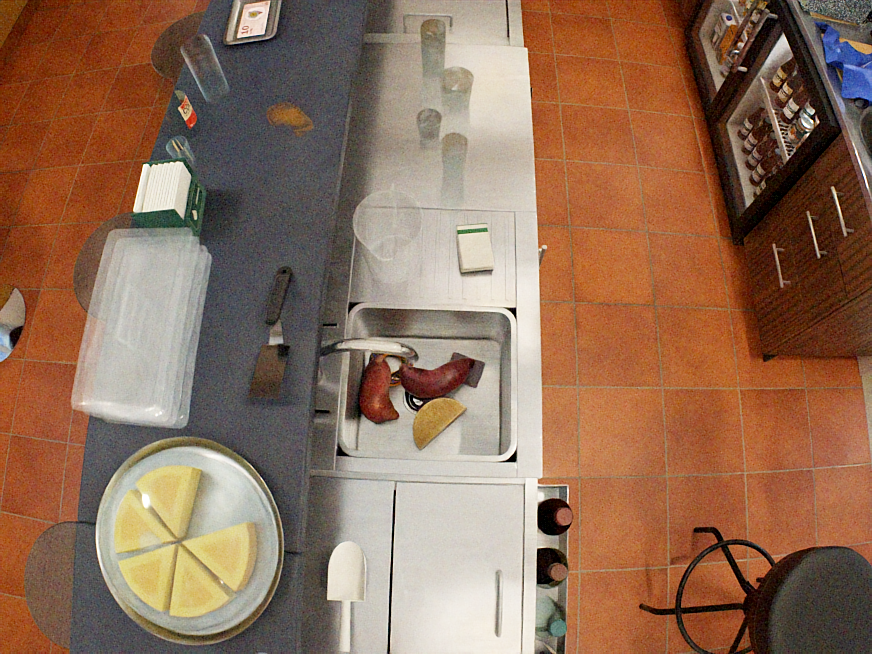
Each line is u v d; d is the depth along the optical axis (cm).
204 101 111.8
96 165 236.7
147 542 78.6
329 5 121.7
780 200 187.7
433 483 106.9
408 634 97.3
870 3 146.8
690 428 200.1
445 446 127.2
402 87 137.6
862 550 182.7
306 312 96.0
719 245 225.5
